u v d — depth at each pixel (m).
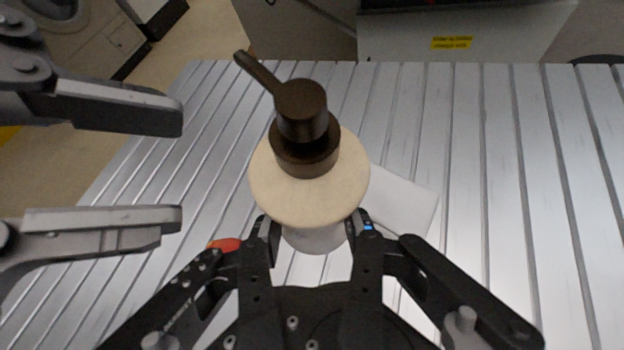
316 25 1.349
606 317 0.296
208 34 2.458
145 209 0.078
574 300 0.310
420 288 0.108
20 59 0.075
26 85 0.075
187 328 0.089
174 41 2.526
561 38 1.098
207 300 0.108
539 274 0.331
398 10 0.795
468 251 0.361
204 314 0.101
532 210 0.372
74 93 0.081
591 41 1.079
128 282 0.443
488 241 0.363
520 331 0.067
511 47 0.786
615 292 0.306
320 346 0.068
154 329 0.076
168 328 0.081
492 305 0.077
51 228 0.065
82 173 1.761
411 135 0.484
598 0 0.954
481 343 0.073
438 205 0.404
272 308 0.074
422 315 0.333
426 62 0.908
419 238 0.112
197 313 0.094
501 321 0.071
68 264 0.488
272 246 0.127
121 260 0.475
